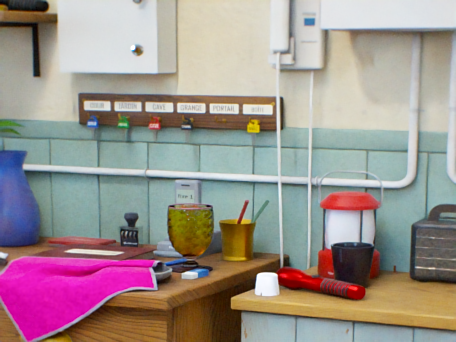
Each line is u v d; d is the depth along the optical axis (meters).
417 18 2.157
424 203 2.347
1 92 2.688
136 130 2.563
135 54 2.438
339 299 2.113
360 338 2.065
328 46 2.363
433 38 2.277
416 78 2.279
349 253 2.174
